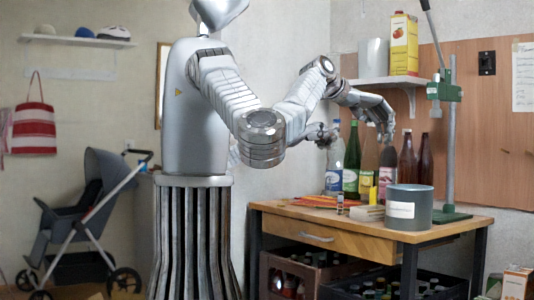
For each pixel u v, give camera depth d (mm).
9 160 3192
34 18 3231
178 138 1259
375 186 1693
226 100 1021
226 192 1324
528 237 1386
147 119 3847
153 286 1296
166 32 3898
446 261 1627
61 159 3434
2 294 3139
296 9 1941
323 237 1478
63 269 3003
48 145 3307
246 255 1856
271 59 1878
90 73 3514
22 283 3216
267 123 930
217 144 1284
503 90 1437
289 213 1592
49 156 3376
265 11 1848
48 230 3202
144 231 3634
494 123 1467
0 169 3023
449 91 1436
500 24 1445
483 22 1493
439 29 1632
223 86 1055
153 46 3837
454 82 1471
